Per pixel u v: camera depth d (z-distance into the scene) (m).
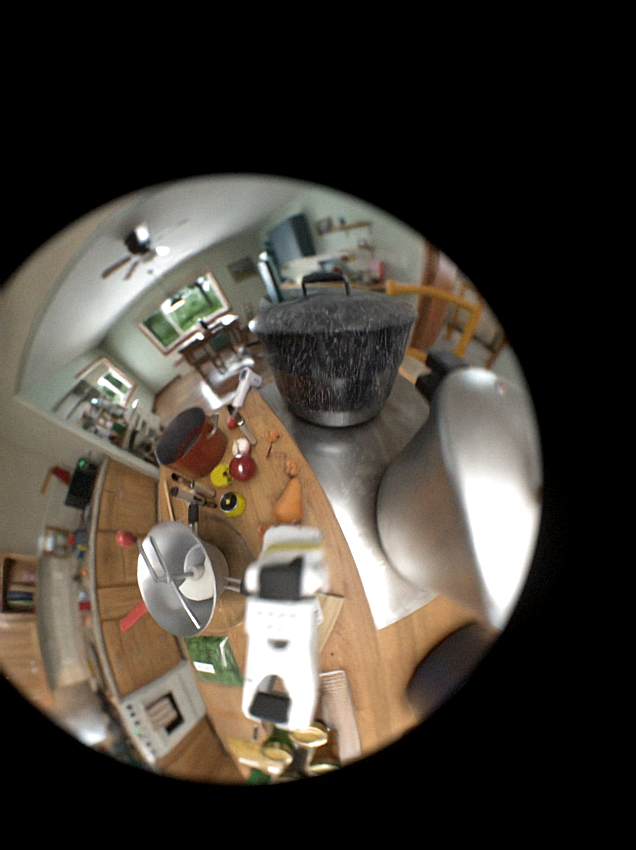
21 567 0.434
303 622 0.069
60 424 0.874
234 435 0.497
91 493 1.239
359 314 0.104
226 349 3.124
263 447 0.427
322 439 0.347
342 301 0.116
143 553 0.207
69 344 1.007
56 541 0.879
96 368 2.079
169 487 0.564
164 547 0.280
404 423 0.244
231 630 0.275
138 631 0.830
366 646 0.137
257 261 1.454
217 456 0.458
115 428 1.805
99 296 0.697
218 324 1.715
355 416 0.270
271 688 0.067
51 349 0.703
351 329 0.112
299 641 0.067
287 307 0.176
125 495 1.513
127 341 2.428
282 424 0.424
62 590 0.702
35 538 0.677
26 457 0.760
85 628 0.636
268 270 0.980
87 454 1.303
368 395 0.210
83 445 1.188
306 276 0.129
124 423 2.075
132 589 1.053
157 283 1.512
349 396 0.225
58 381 1.216
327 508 0.294
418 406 0.227
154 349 2.914
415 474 0.112
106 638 0.572
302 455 0.364
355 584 0.209
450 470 0.052
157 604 0.211
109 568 0.972
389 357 0.132
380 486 0.224
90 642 0.542
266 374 1.961
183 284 1.691
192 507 0.313
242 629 0.267
